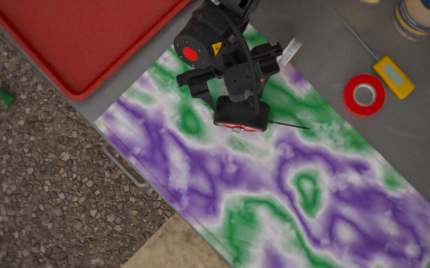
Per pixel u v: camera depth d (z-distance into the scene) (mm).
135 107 1610
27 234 2486
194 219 1591
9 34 1600
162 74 1616
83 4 1628
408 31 1579
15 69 2530
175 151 1603
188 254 2481
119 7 1627
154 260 2479
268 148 1603
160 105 1611
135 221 2490
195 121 1608
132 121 1608
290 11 1630
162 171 1599
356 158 1602
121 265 2478
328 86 1617
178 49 1389
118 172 2502
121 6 1627
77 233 2482
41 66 1594
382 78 1607
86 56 1618
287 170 1600
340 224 1591
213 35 1368
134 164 1600
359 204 1594
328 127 1607
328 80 1618
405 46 1624
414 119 1611
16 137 2511
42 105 2520
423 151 1606
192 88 1472
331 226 1589
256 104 1355
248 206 1594
